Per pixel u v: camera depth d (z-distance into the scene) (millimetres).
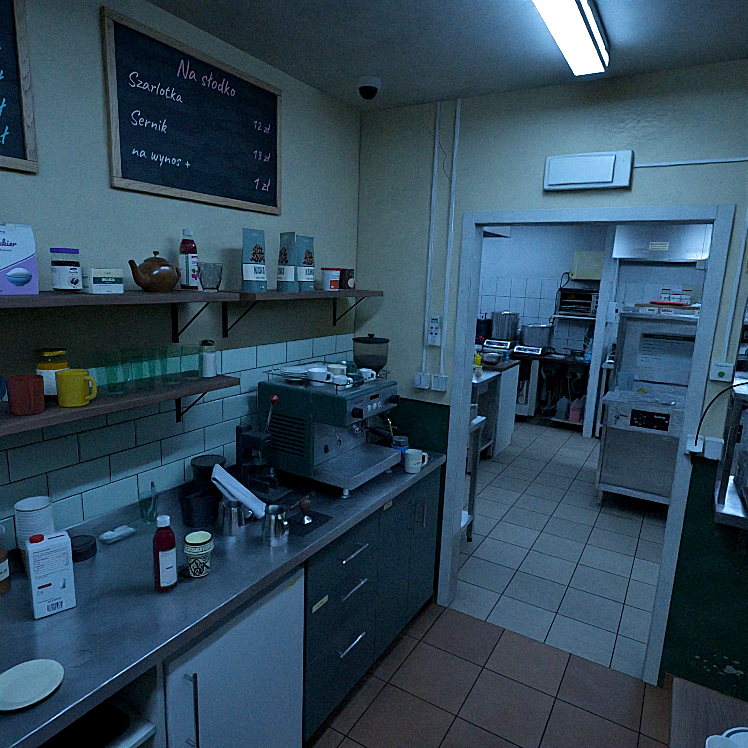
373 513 2135
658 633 2350
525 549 3560
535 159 2328
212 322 2065
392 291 2791
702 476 2179
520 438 6038
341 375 2139
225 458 2035
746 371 5348
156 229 1800
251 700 1622
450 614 2844
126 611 1371
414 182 2635
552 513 4128
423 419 2810
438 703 2249
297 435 2155
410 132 2607
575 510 4197
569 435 6231
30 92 1400
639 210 2143
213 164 1953
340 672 2075
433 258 2644
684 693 1142
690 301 6049
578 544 3656
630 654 2592
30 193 1452
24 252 1318
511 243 6991
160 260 1650
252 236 2005
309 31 1829
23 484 1533
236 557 1647
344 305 2833
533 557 3461
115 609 1377
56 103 1478
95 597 1423
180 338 1945
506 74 2145
